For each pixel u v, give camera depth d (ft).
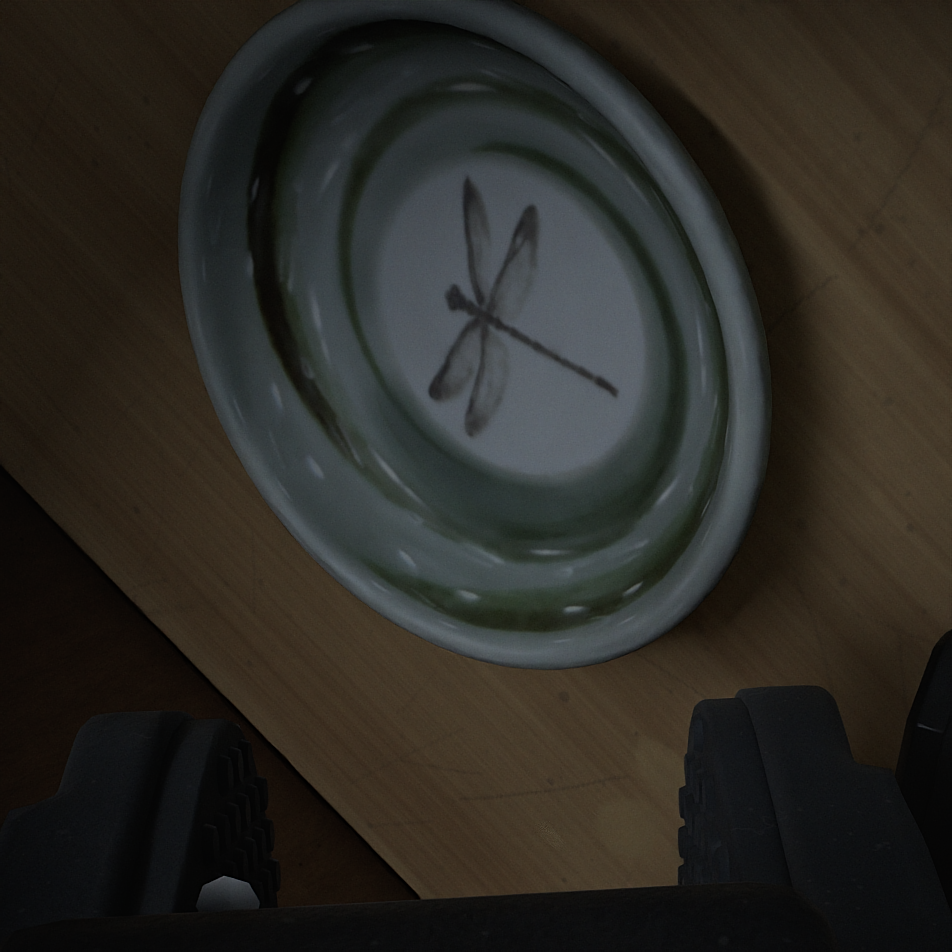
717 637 0.891
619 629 0.819
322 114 0.788
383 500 0.888
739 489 0.748
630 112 0.684
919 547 0.812
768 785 0.398
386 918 0.206
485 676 0.978
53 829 0.370
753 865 0.373
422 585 0.880
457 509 0.881
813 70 0.723
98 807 0.376
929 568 0.815
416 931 0.204
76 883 0.353
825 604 0.851
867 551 0.825
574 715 0.962
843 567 0.836
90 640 1.043
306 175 0.814
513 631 0.858
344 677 1.029
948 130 0.710
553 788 0.997
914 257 0.743
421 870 1.084
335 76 0.767
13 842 0.366
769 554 0.851
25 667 1.007
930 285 0.746
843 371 0.785
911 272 0.747
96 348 0.987
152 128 0.892
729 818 0.387
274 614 1.030
